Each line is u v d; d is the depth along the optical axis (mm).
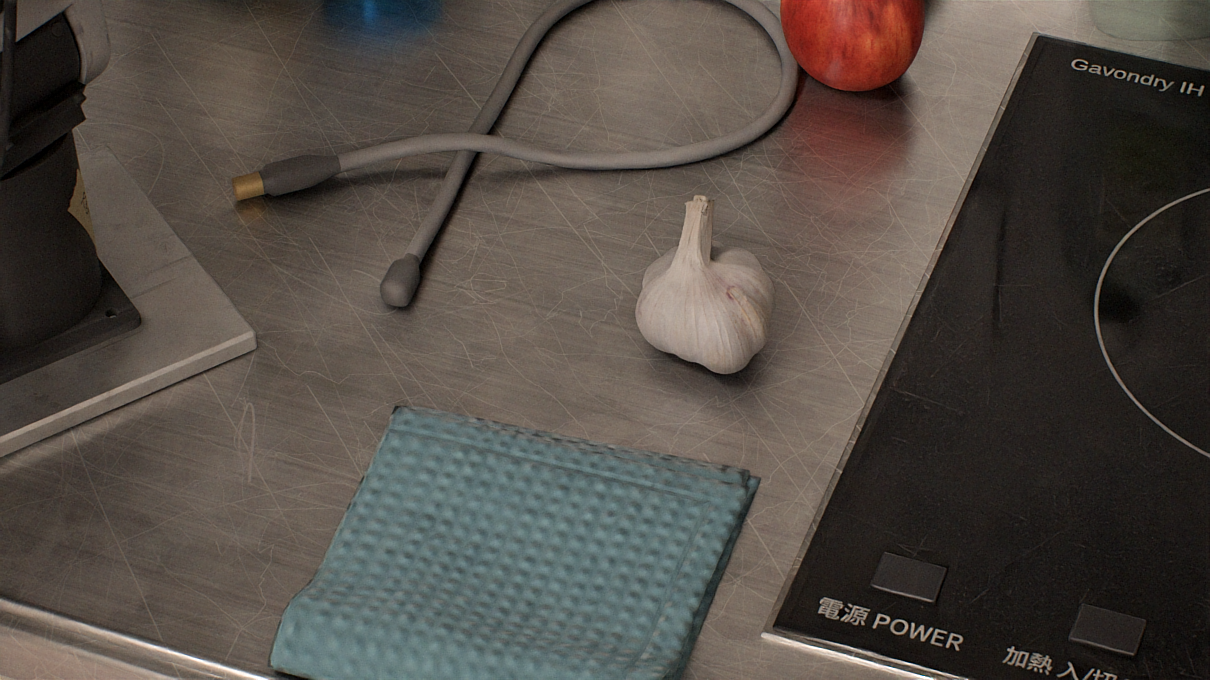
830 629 1113
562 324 1245
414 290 1255
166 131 1345
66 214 1196
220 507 1171
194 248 1285
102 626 1121
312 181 1308
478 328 1244
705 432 1197
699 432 1197
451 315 1250
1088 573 1131
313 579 1133
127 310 1235
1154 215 1283
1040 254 1266
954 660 1101
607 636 1106
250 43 1392
